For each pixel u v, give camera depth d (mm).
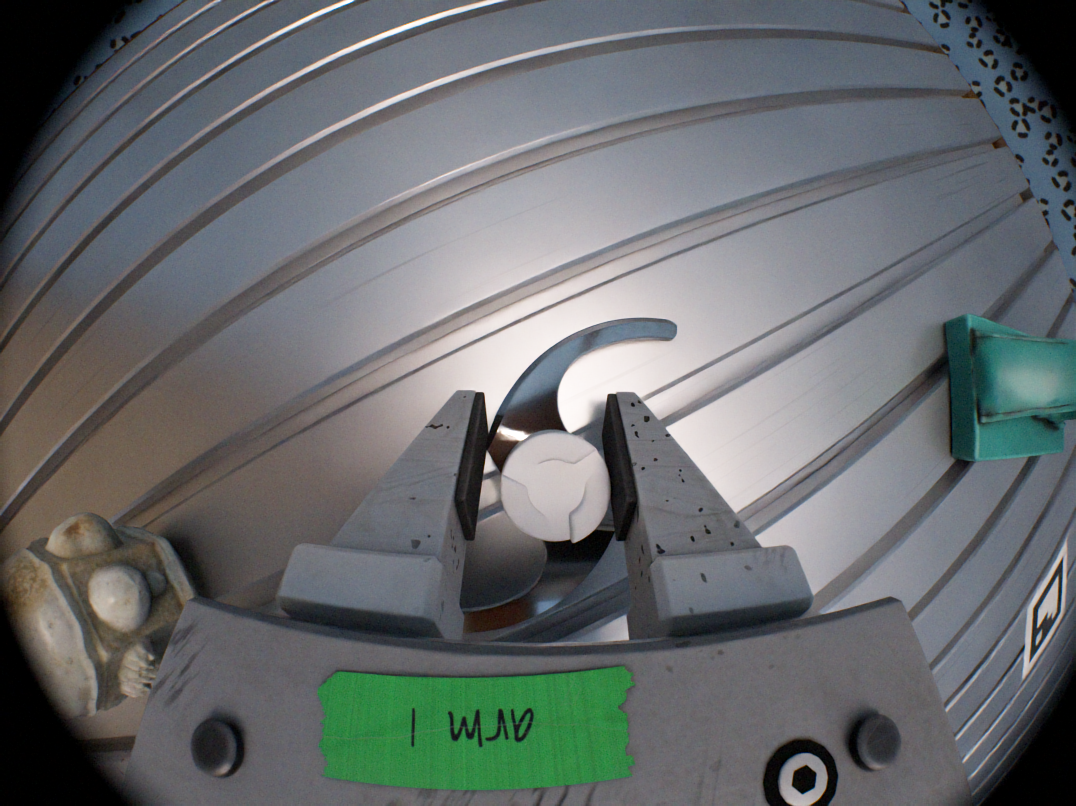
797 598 50
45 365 96
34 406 91
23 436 89
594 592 107
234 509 100
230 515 100
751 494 112
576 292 125
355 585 51
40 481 98
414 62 115
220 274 104
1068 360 78
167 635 73
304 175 109
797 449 115
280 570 100
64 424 93
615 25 122
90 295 98
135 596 61
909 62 142
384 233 110
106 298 102
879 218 125
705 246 117
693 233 129
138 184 104
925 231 128
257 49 113
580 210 114
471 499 77
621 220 115
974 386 109
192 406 101
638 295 114
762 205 133
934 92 151
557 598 99
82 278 98
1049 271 142
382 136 112
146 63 106
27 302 94
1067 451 133
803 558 112
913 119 135
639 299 114
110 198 101
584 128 117
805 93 131
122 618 56
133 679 55
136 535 81
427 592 52
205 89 108
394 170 111
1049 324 137
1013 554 123
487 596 105
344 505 103
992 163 143
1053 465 130
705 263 116
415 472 73
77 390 95
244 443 111
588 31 121
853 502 115
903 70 140
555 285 124
